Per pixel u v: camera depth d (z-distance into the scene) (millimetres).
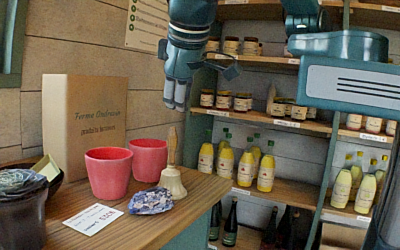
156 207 477
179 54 347
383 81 305
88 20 815
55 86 551
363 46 411
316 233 1504
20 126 660
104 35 895
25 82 653
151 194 482
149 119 1230
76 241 360
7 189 273
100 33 876
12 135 638
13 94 624
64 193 513
